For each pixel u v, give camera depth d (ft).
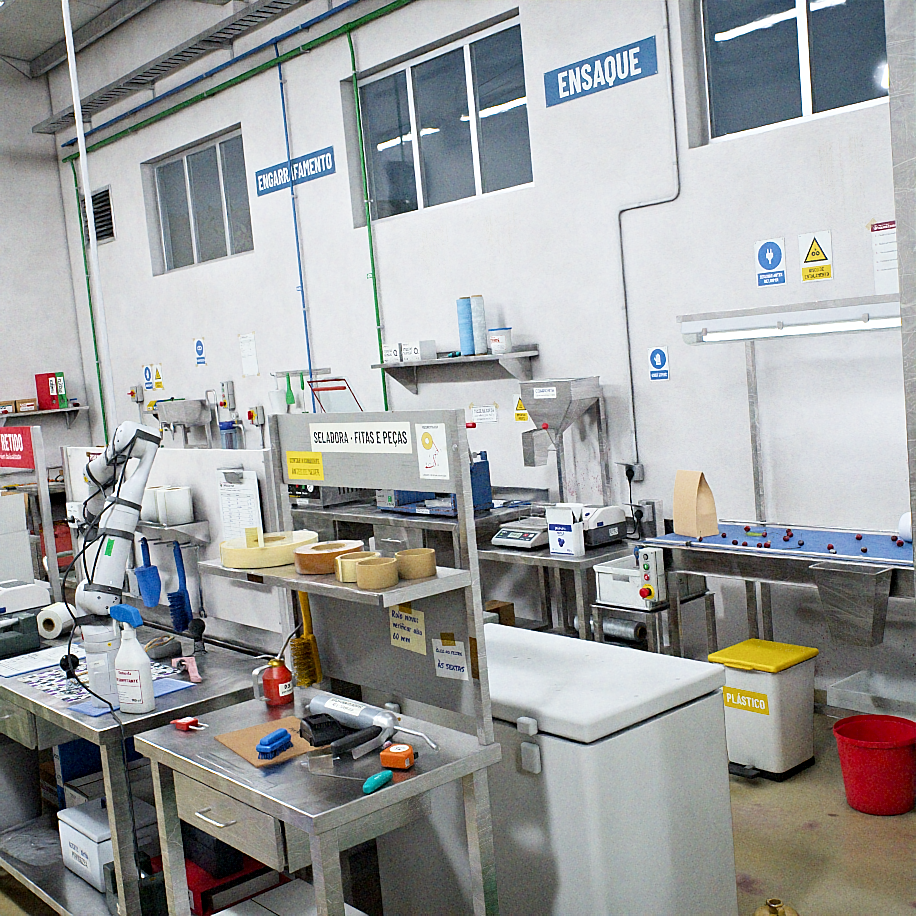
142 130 29.867
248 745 8.508
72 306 34.491
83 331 34.338
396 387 23.108
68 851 11.471
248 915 9.177
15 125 33.326
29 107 33.578
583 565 16.547
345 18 22.807
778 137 15.849
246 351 27.331
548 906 9.105
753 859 12.135
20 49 32.566
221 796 8.097
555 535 17.093
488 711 8.087
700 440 17.534
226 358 28.108
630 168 17.876
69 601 30.010
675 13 16.869
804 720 14.299
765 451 16.673
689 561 14.806
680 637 15.017
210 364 28.750
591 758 8.584
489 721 8.095
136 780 12.393
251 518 10.569
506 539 18.140
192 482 11.535
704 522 15.357
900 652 15.464
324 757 7.896
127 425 9.960
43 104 33.840
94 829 11.037
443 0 20.592
